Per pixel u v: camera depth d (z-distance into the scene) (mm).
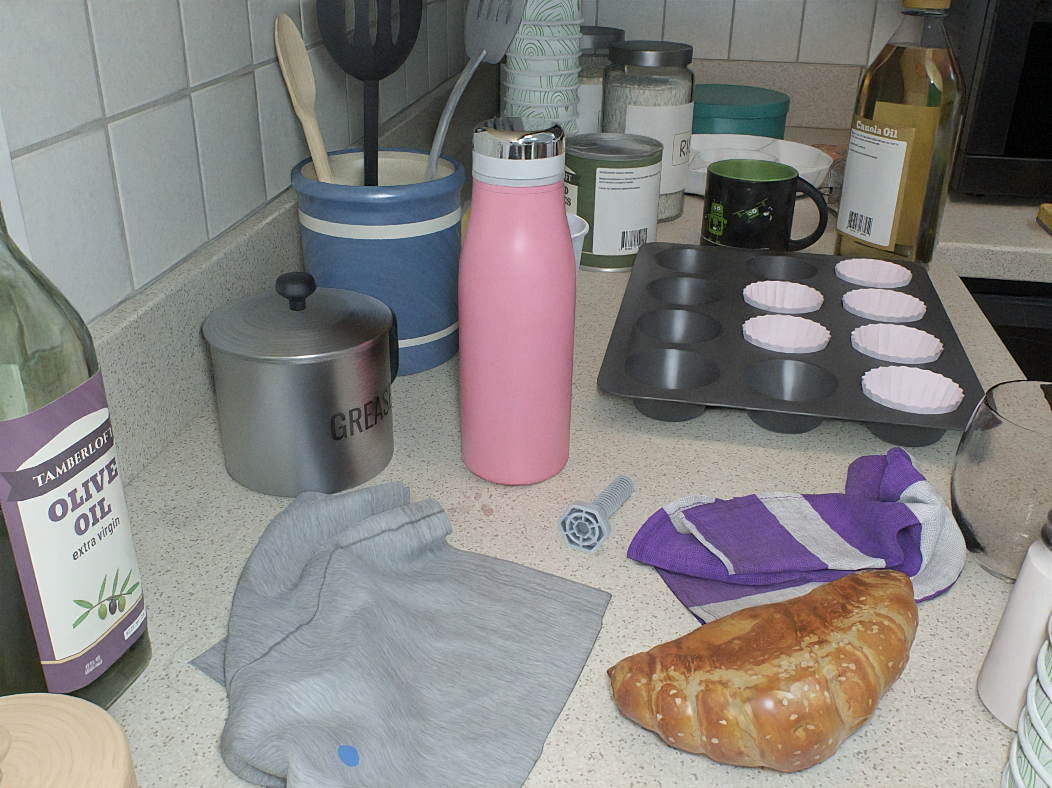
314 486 619
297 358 577
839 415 667
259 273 804
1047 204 1186
